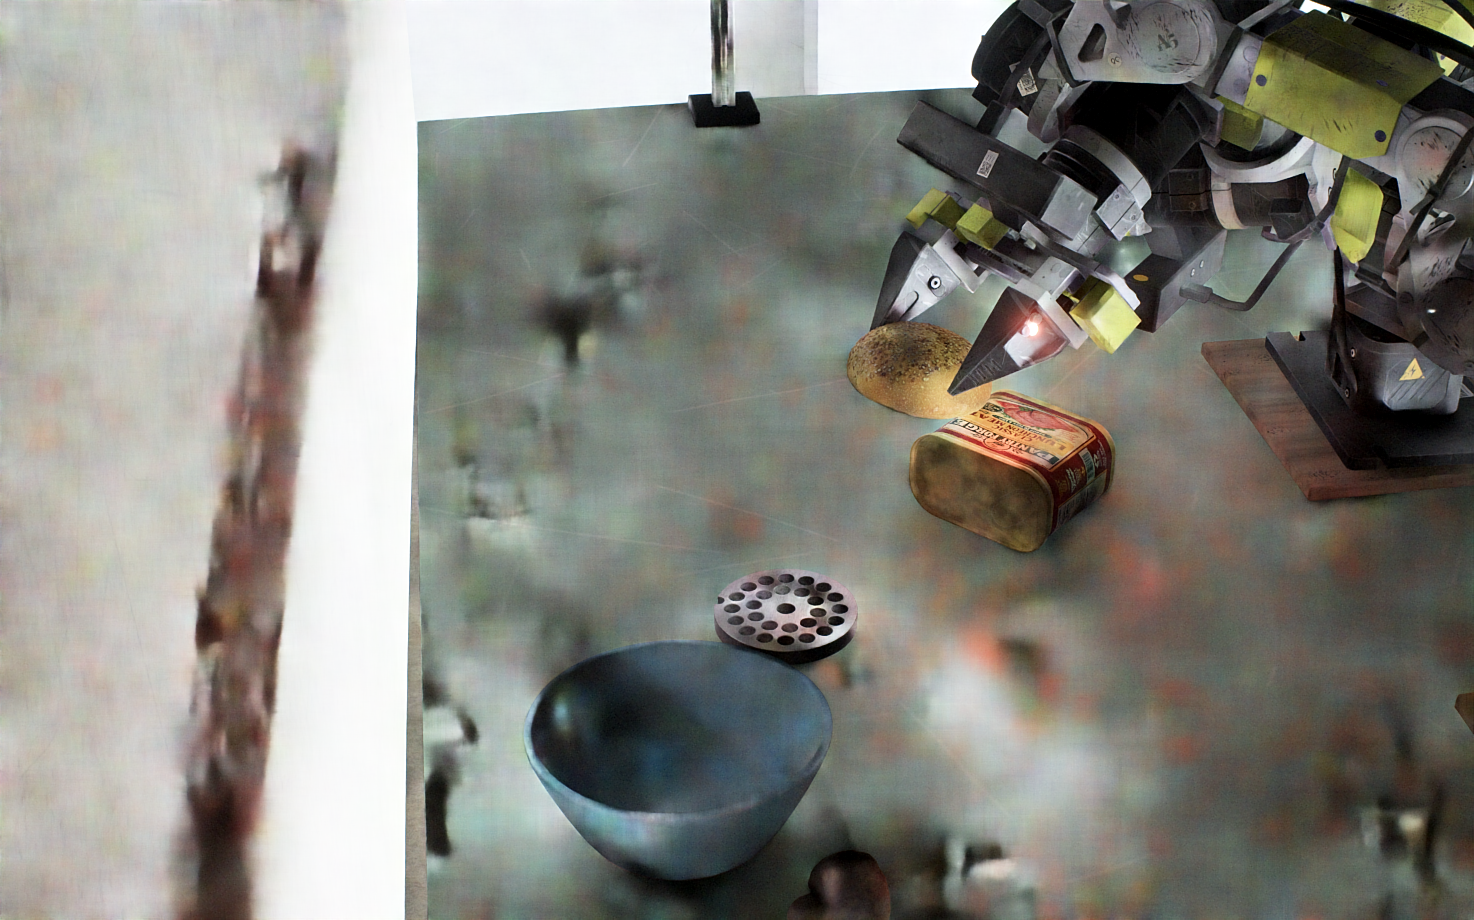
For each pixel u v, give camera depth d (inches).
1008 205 37.69
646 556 46.71
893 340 39.69
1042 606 44.74
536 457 50.72
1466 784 38.92
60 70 27.35
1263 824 38.11
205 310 39.67
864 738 40.74
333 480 63.74
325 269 65.85
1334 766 39.58
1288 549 46.59
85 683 26.56
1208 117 39.99
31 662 23.72
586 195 65.42
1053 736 40.68
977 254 41.32
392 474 91.54
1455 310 35.73
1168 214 45.82
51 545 25.27
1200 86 39.31
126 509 30.37
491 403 53.21
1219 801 38.75
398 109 117.00
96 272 29.24
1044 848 37.70
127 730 29.05
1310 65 35.85
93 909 25.66
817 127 70.57
